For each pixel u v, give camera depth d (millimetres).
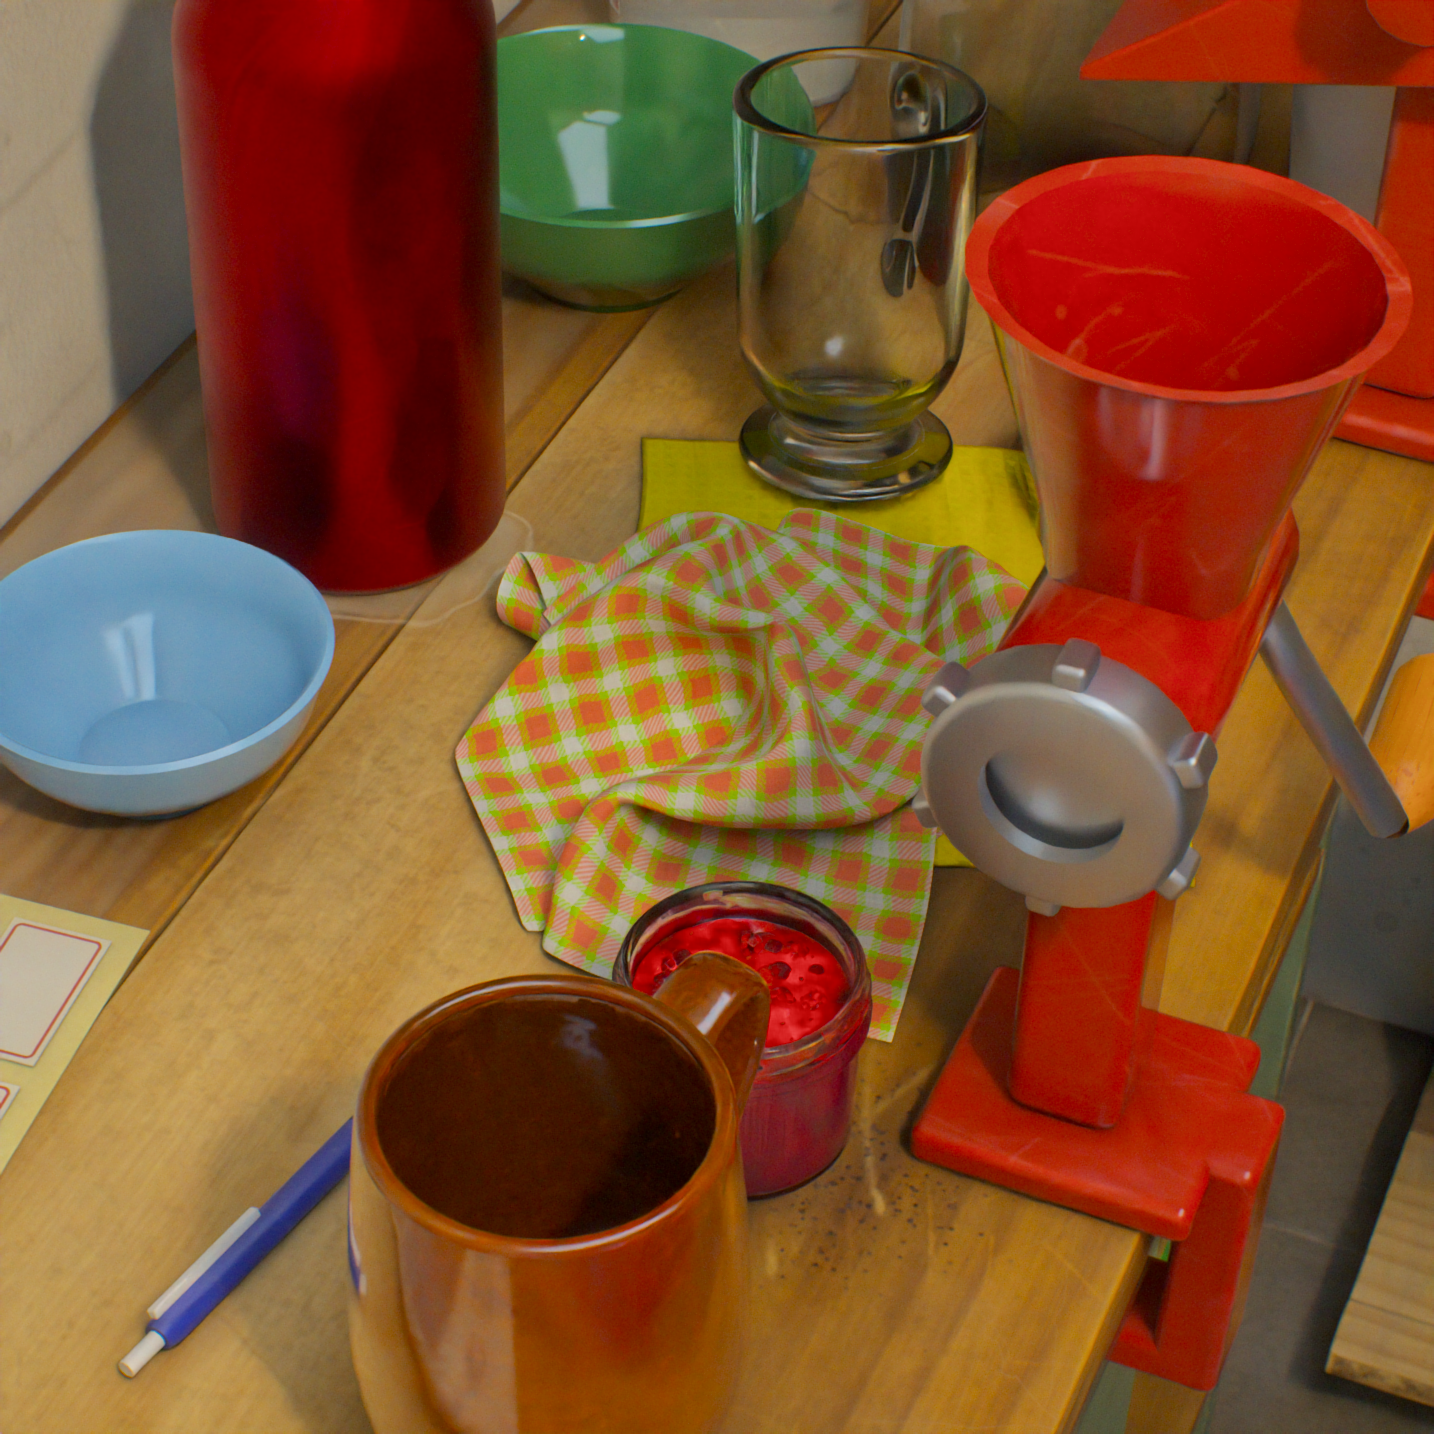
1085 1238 823
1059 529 713
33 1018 871
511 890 910
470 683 984
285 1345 791
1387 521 1057
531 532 1042
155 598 969
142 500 1051
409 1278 680
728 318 1138
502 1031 729
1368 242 699
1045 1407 782
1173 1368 879
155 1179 831
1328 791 960
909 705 936
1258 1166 828
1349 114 1148
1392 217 1048
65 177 1026
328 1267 810
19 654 949
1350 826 2022
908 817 920
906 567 1025
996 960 899
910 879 914
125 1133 843
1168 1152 830
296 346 946
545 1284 667
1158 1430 1732
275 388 959
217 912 907
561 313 1138
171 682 967
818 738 912
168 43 1064
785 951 831
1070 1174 824
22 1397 776
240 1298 802
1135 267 728
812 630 969
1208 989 892
